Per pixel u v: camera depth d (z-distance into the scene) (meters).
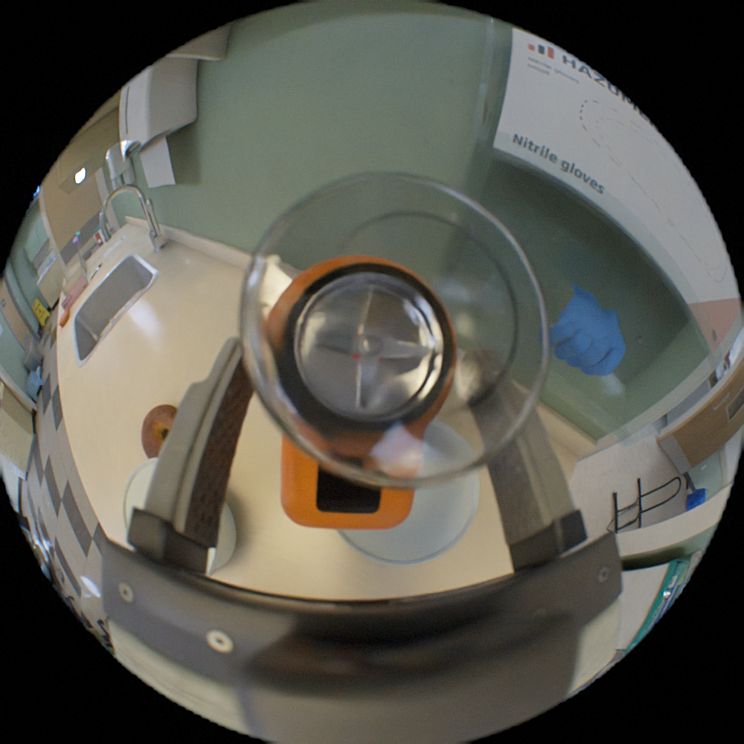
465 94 0.098
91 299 0.487
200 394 0.066
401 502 0.100
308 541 0.265
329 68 0.107
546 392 0.303
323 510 0.094
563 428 0.311
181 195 0.396
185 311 0.430
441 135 0.147
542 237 0.173
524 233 0.182
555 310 0.217
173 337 0.397
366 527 0.098
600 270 0.152
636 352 0.167
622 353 0.124
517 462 0.064
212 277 0.482
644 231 0.062
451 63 0.071
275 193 0.296
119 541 0.197
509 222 0.183
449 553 0.263
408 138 0.164
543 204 0.148
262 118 0.186
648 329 0.141
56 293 1.618
